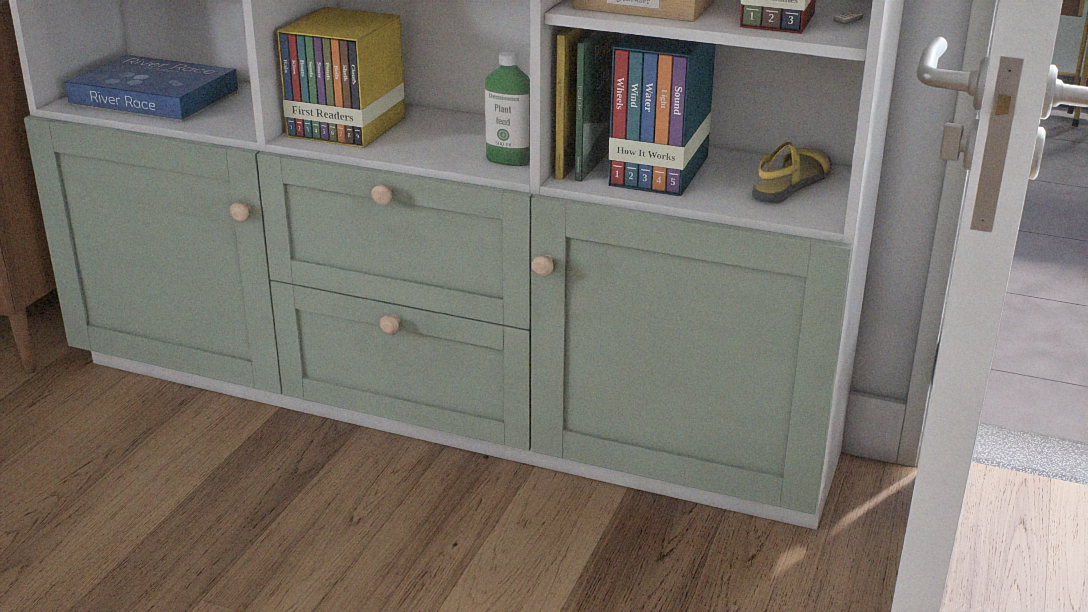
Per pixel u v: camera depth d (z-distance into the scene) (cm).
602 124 218.0
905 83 213.7
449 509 232.0
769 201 204.3
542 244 213.2
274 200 229.5
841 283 196.7
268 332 244.5
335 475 240.9
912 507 139.2
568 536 225.3
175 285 248.9
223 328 249.4
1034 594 212.1
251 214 232.9
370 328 235.9
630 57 199.6
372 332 236.1
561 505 233.3
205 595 210.4
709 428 218.7
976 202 121.3
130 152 236.8
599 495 236.1
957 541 224.7
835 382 207.9
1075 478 241.0
